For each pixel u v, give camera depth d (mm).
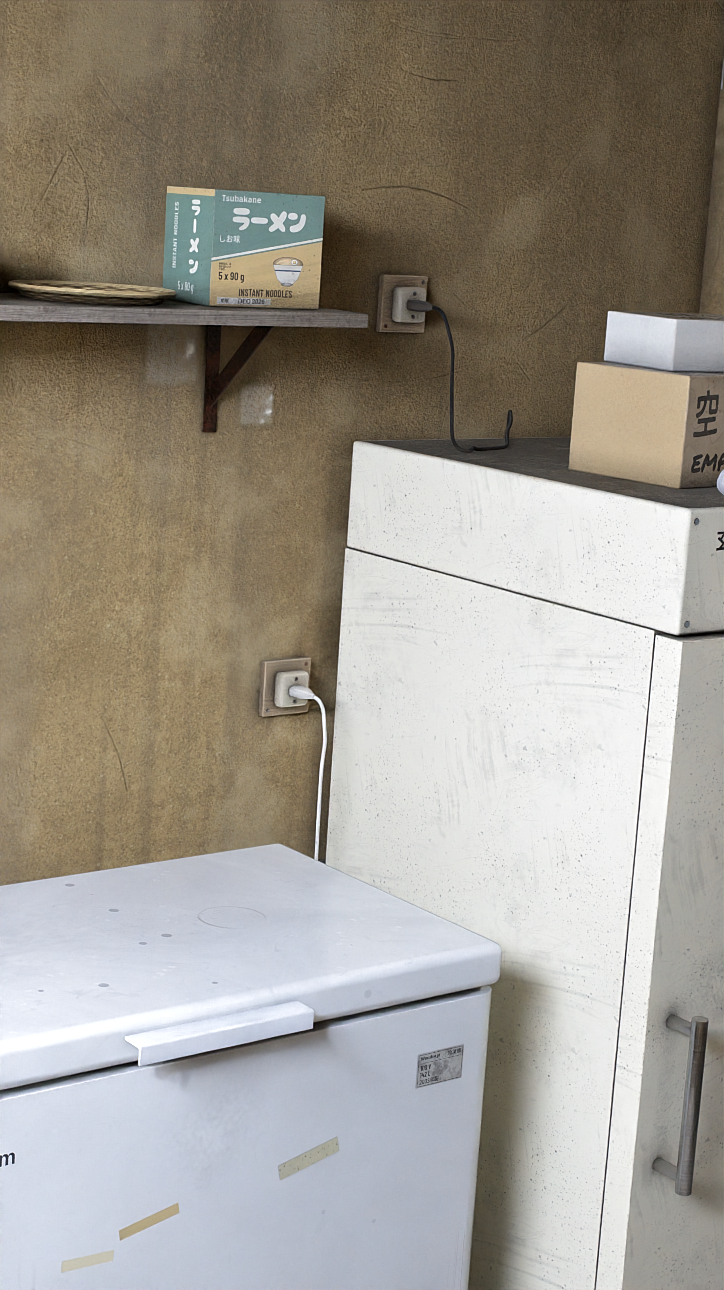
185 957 2707
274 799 3349
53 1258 2501
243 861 3108
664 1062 2895
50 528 3020
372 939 2816
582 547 2890
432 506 3128
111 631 3112
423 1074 2796
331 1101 2711
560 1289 3030
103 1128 2508
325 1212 2741
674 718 2779
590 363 3026
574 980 2963
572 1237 3003
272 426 3211
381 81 3208
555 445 3378
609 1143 2931
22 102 2870
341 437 3291
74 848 3147
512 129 3374
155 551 3131
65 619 3063
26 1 2845
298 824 3387
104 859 3182
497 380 3454
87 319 2715
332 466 3292
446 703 3135
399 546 3194
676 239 3629
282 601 3285
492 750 3063
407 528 3177
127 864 3208
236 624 3242
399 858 3247
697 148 3617
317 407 3254
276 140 3119
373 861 3298
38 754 3079
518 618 3000
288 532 3266
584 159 3473
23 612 3020
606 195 3517
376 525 3234
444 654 3131
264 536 3241
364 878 3318
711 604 2792
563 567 2922
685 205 3626
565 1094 2993
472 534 3064
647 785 2826
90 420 3025
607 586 2858
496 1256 3135
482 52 3310
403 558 3189
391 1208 2809
